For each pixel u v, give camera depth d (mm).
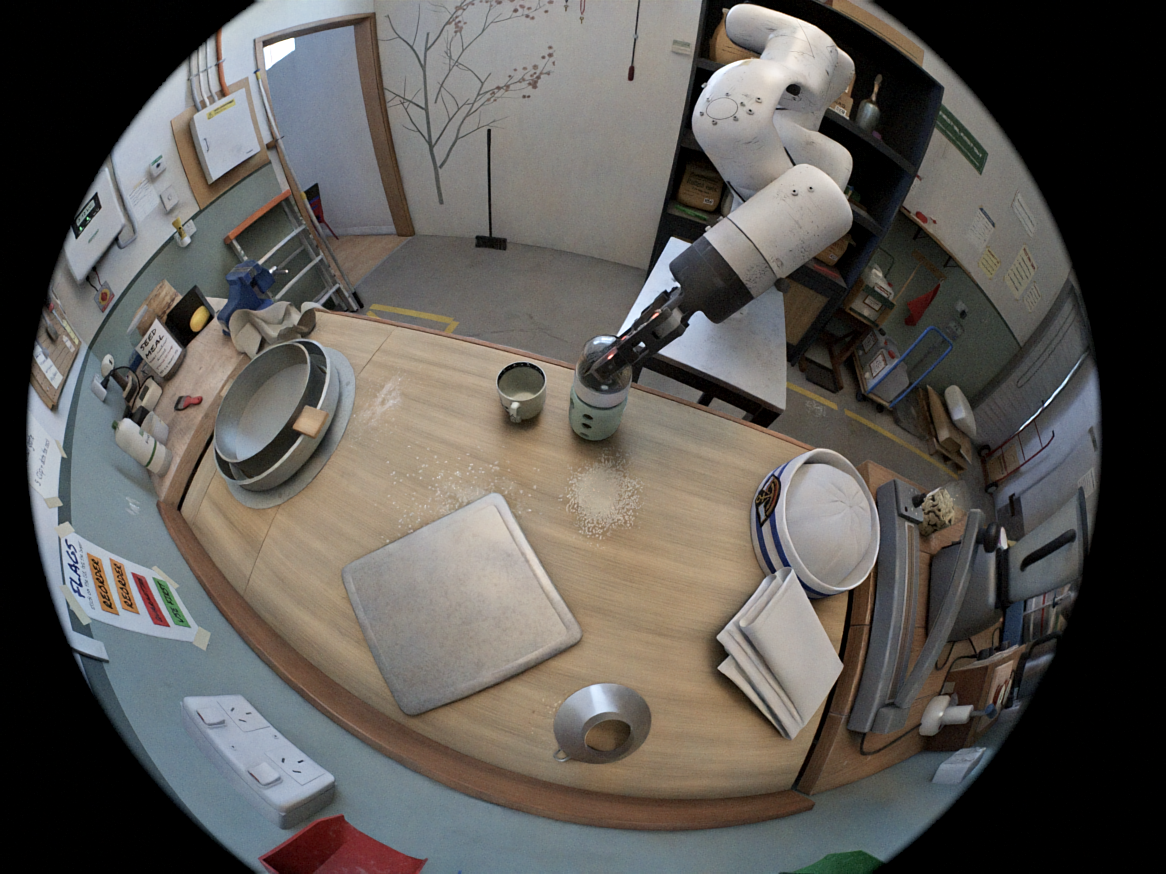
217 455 363
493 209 1973
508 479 425
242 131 478
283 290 1247
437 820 127
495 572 355
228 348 494
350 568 340
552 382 500
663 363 551
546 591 346
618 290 1934
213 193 596
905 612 251
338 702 233
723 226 219
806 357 1737
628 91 1037
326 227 2370
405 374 502
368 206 2099
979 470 1414
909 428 1502
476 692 287
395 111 1286
